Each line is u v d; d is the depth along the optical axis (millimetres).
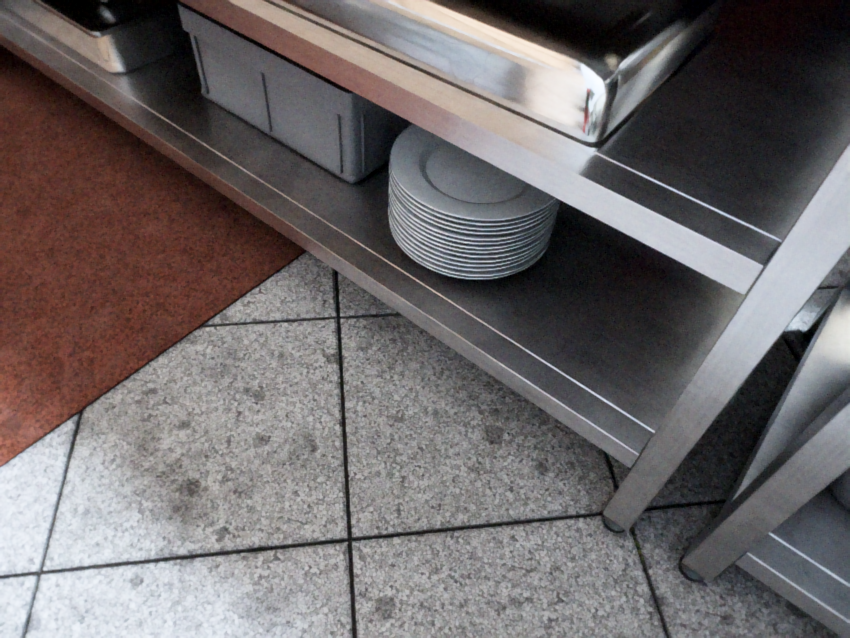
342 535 878
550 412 823
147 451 941
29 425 952
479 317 881
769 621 836
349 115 943
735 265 527
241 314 1118
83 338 1059
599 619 825
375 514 898
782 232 540
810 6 834
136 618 796
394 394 1029
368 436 977
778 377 1095
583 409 793
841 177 436
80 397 987
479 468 953
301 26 725
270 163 1074
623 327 884
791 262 494
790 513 666
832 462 593
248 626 797
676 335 880
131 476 915
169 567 837
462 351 874
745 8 820
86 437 951
